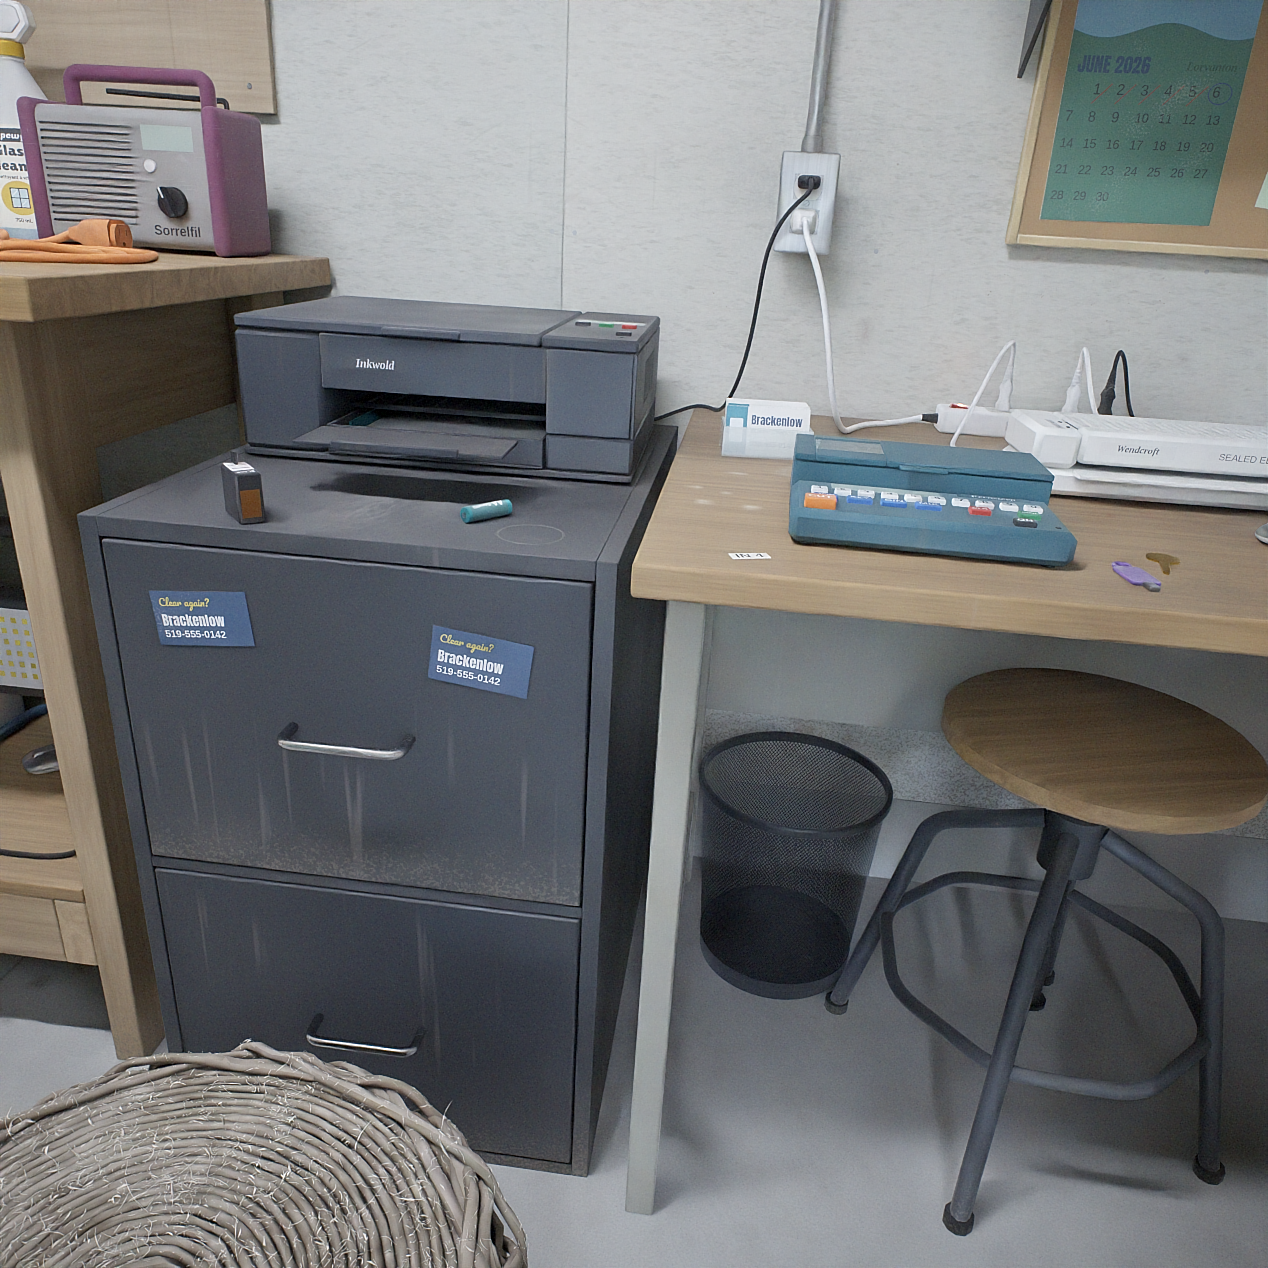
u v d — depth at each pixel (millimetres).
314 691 882
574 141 1255
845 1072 1236
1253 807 925
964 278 1262
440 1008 1008
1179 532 877
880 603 704
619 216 1282
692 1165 1102
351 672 870
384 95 1260
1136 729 1043
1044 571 750
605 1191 1066
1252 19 1114
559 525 894
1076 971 1433
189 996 1042
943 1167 1117
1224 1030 1340
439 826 922
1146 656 1370
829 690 1445
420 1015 1014
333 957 998
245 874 973
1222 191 1182
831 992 1345
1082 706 1088
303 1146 712
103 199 1176
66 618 967
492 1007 999
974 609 698
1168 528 888
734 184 1252
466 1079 1041
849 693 1443
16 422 890
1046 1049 1291
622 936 1250
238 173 1176
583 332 1030
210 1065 775
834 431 1233
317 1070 773
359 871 953
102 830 1059
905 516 760
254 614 859
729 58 1200
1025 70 1169
